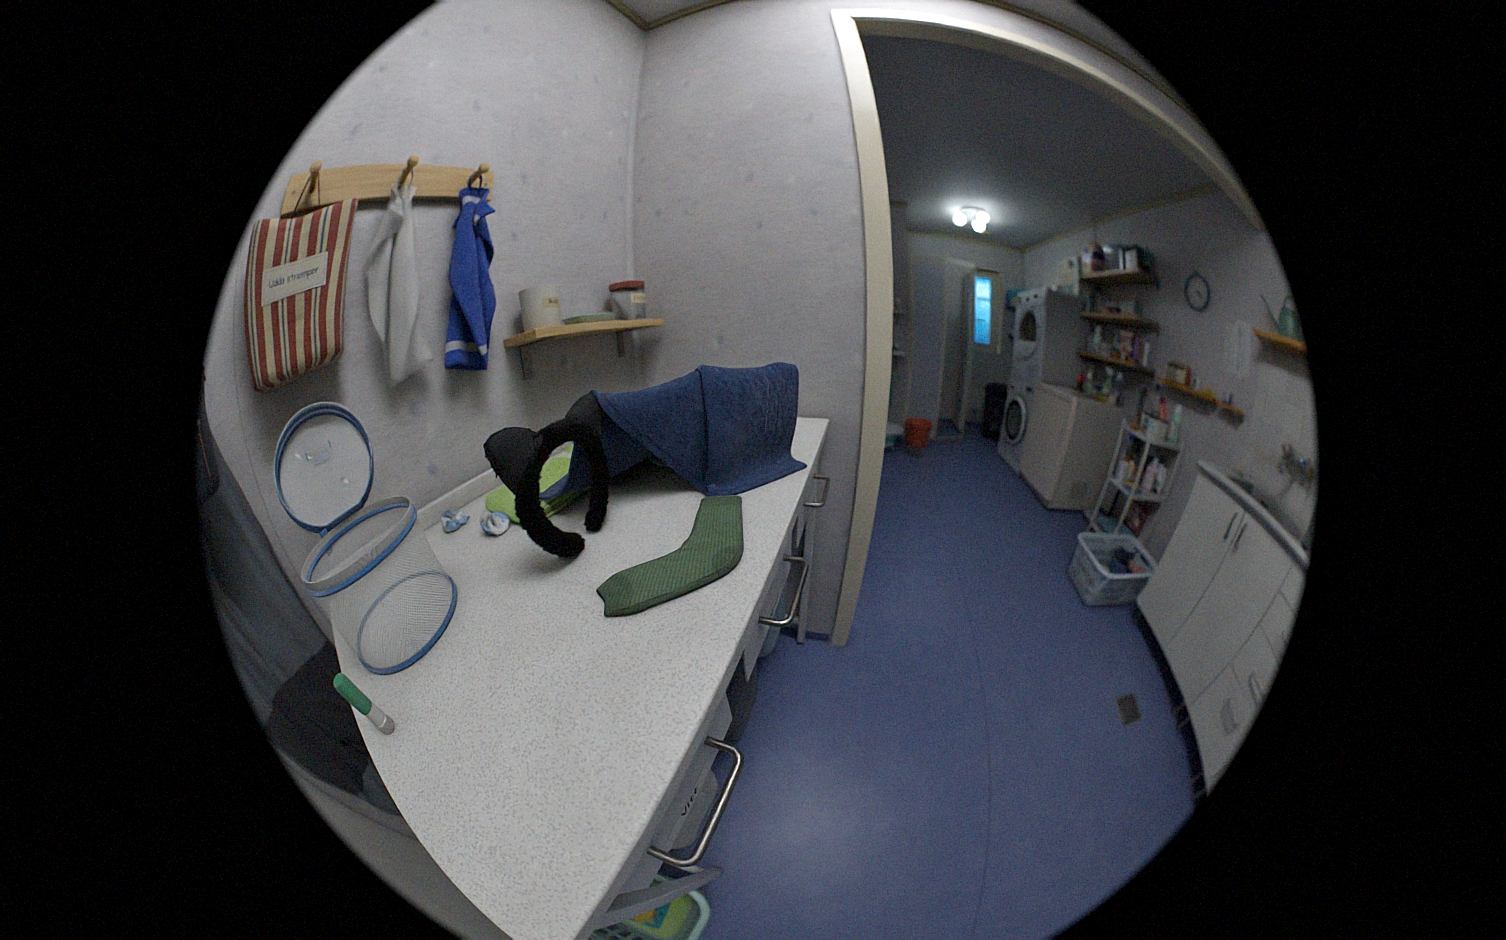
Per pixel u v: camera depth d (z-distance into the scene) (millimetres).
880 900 206
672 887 146
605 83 396
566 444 656
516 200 385
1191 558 404
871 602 1304
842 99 427
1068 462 1584
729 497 423
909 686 889
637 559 320
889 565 1519
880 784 574
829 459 840
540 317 466
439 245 276
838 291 666
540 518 258
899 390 2972
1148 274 703
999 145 881
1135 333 1067
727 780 185
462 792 65
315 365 110
